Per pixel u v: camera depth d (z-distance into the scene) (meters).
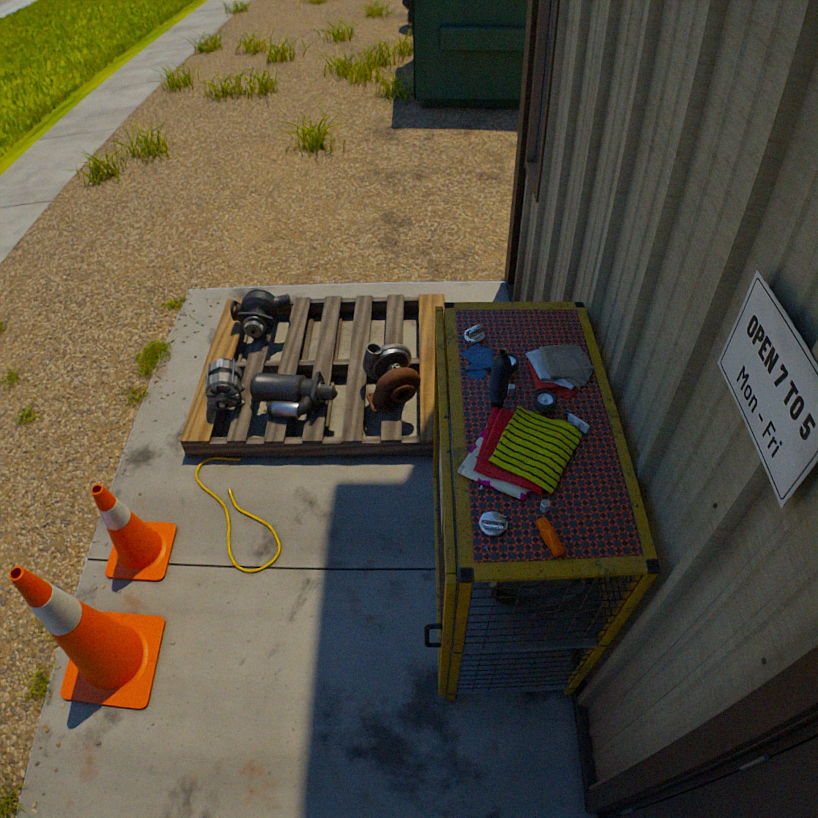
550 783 1.732
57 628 1.649
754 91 0.833
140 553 2.223
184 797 1.695
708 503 1.083
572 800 1.690
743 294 0.942
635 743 1.391
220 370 2.627
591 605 1.641
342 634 2.112
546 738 1.836
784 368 0.777
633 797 1.340
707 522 1.025
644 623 1.320
